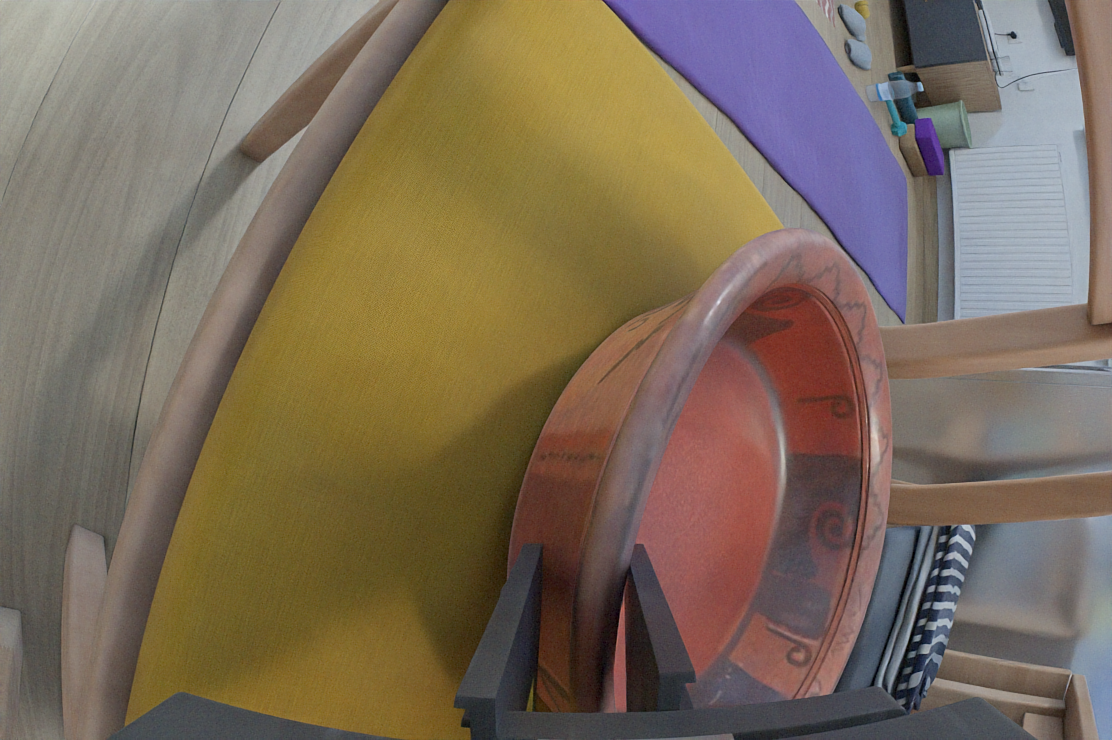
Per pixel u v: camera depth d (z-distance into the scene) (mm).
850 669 433
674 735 60
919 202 2198
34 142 364
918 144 1947
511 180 166
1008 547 760
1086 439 664
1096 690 582
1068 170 1733
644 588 104
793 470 261
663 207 212
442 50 150
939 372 383
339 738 52
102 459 434
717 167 237
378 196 139
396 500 146
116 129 421
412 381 148
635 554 129
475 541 163
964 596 812
